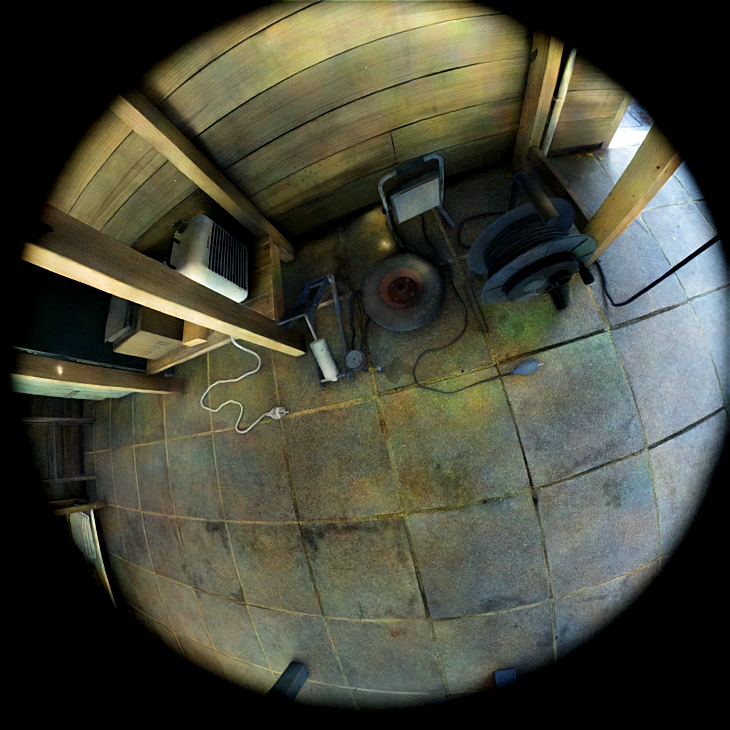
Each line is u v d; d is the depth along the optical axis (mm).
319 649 554
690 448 403
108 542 963
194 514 797
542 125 500
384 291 702
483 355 634
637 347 510
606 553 423
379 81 432
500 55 372
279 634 599
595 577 413
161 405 970
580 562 440
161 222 632
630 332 524
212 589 706
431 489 597
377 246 803
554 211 292
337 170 659
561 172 668
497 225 433
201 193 596
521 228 421
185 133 423
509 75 421
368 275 707
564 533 474
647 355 497
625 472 460
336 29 306
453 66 406
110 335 596
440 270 719
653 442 448
